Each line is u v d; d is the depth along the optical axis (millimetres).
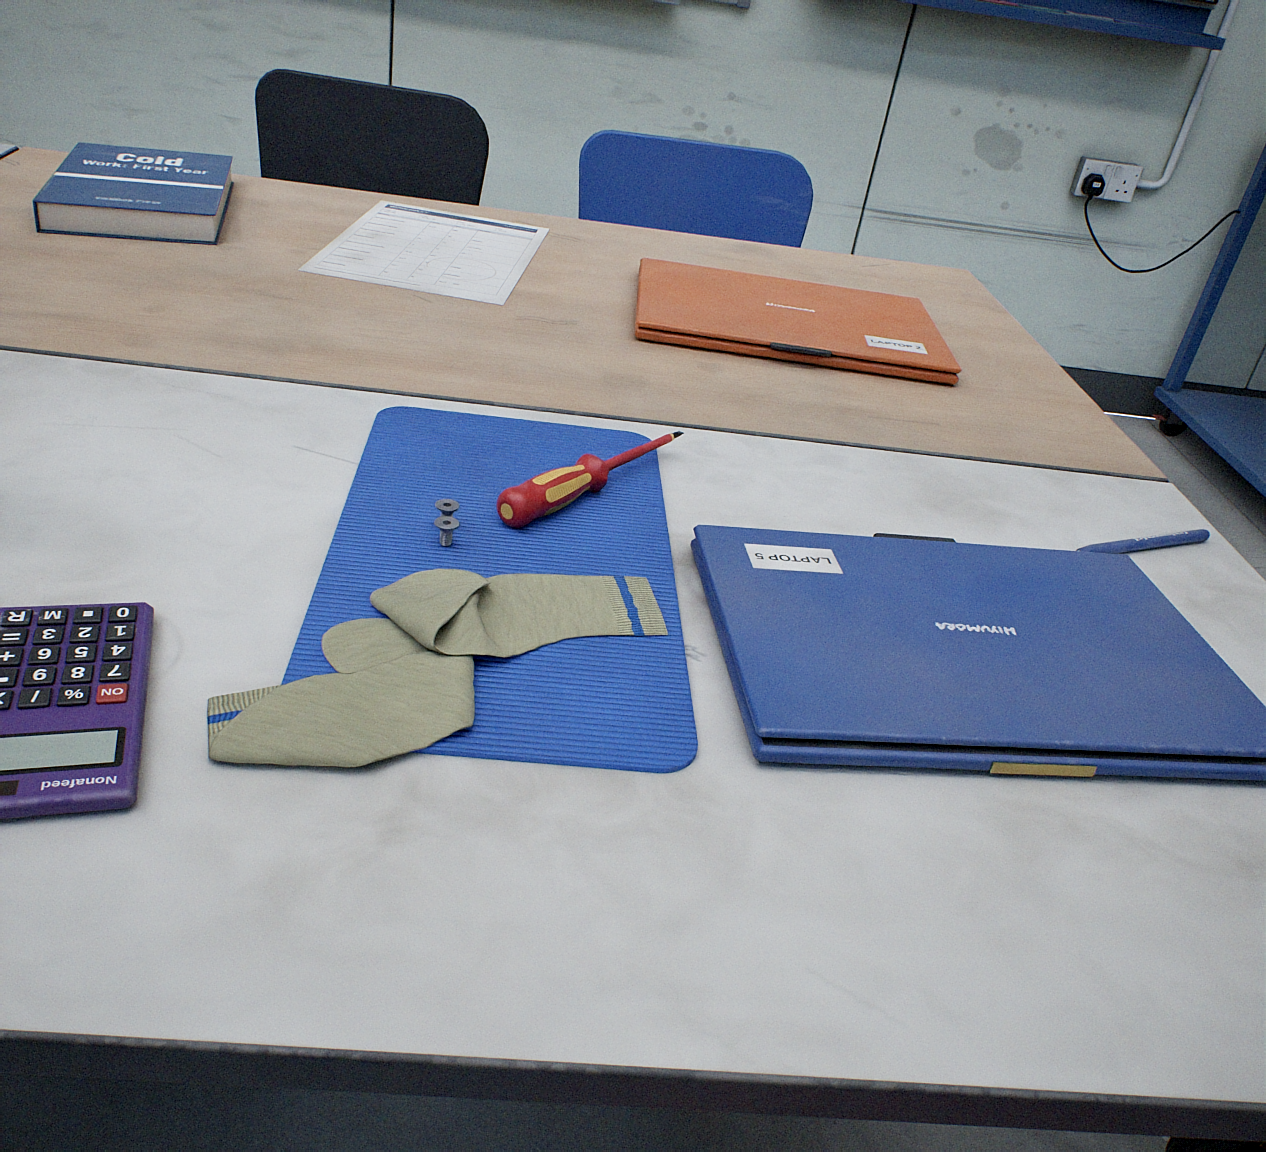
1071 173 2840
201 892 473
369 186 1790
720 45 2659
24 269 1035
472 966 460
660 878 514
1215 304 2924
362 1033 428
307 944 458
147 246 1132
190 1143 1115
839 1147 1205
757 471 887
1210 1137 464
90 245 1112
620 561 738
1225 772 624
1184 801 613
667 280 1200
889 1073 445
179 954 446
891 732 594
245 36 2621
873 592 713
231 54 2640
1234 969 515
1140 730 626
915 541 778
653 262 1248
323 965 451
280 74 1728
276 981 442
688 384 1019
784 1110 446
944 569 750
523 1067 427
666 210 1730
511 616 663
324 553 704
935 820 573
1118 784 618
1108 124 2779
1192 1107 453
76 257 1079
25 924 448
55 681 553
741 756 594
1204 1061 470
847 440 962
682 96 2718
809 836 551
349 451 822
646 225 1736
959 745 606
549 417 919
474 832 523
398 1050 424
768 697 605
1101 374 3141
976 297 1383
